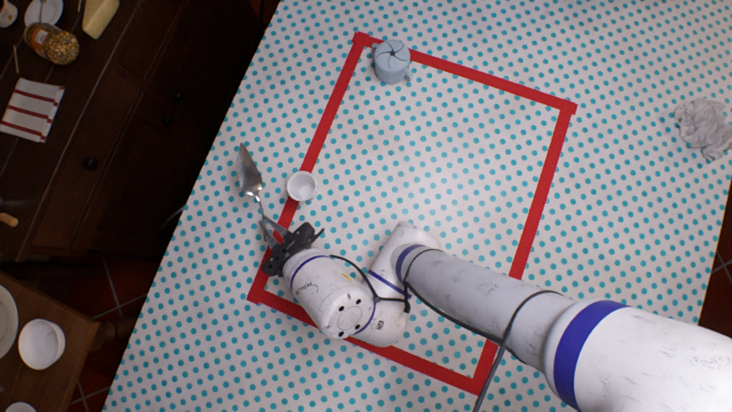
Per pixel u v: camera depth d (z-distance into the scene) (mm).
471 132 1036
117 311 1728
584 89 1039
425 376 942
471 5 1098
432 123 1046
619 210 981
